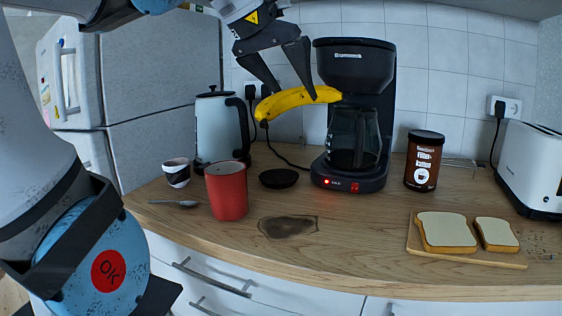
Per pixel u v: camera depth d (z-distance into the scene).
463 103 0.668
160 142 0.690
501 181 0.489
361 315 0.372
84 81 0.415
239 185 0.430
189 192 0.559
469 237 0.309
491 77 0.596
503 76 0.575
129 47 0.518
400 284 0.277
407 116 0.761
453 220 0.361
